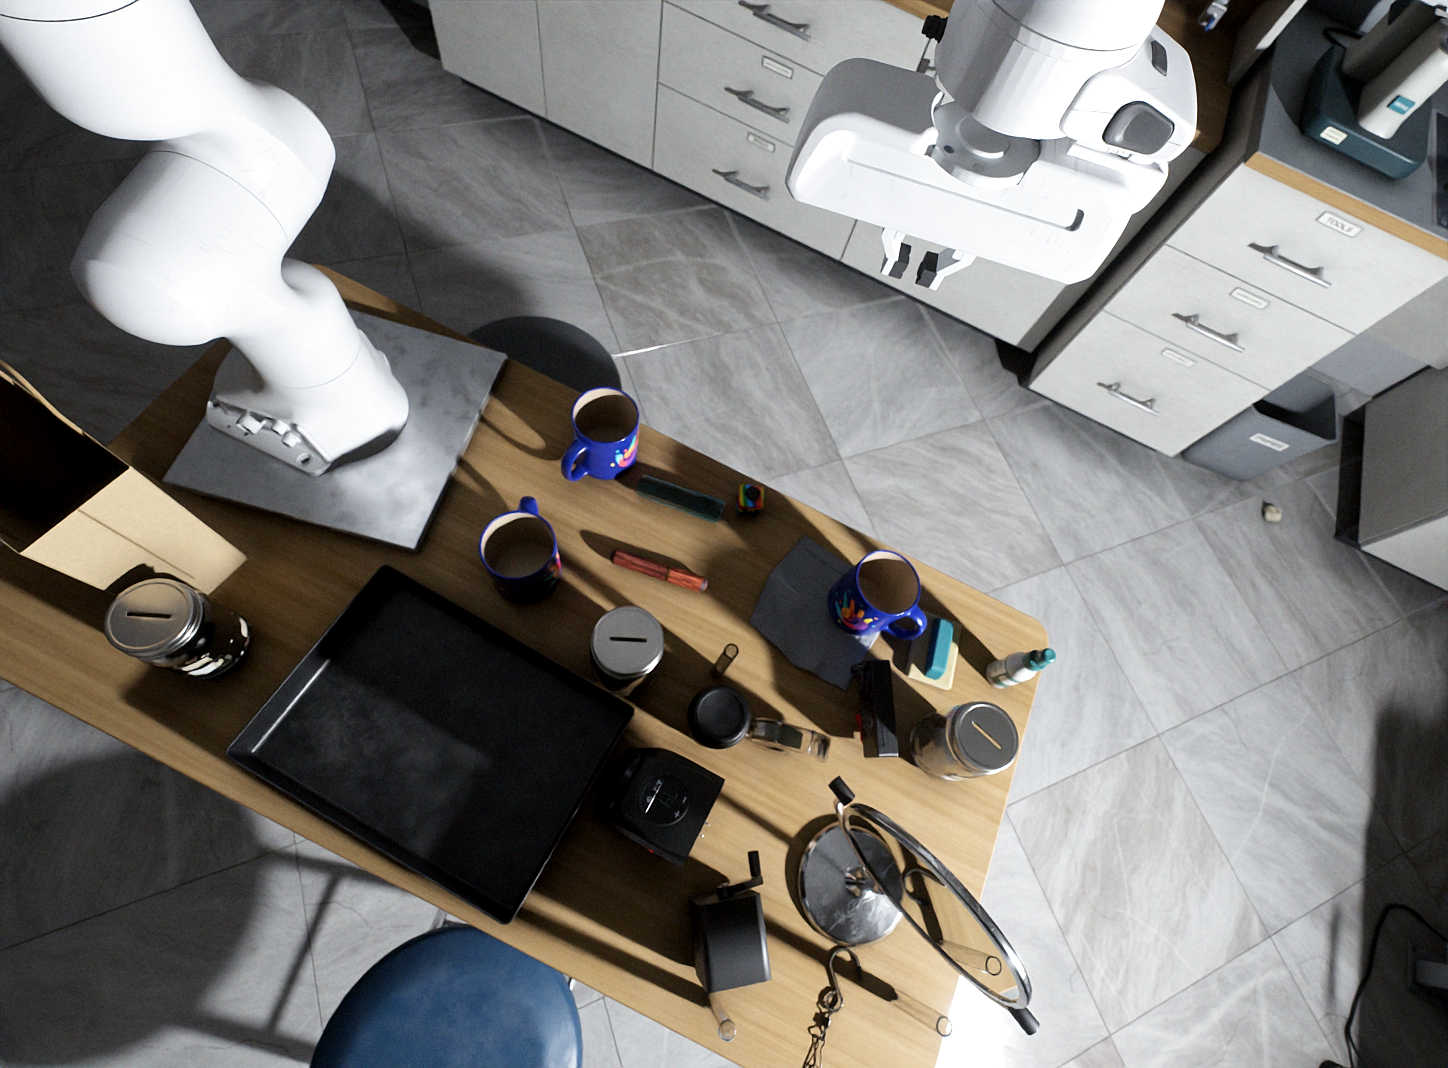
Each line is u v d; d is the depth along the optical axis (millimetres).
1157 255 1535
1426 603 2041
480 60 2030
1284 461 1966
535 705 816
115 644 653
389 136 2085
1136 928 1549
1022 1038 1428
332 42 2196
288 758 753
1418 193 1312
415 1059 889
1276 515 2038
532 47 1920
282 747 756
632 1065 1304
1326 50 1464
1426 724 1880
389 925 1326
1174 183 1518
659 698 846
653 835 639
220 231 561
